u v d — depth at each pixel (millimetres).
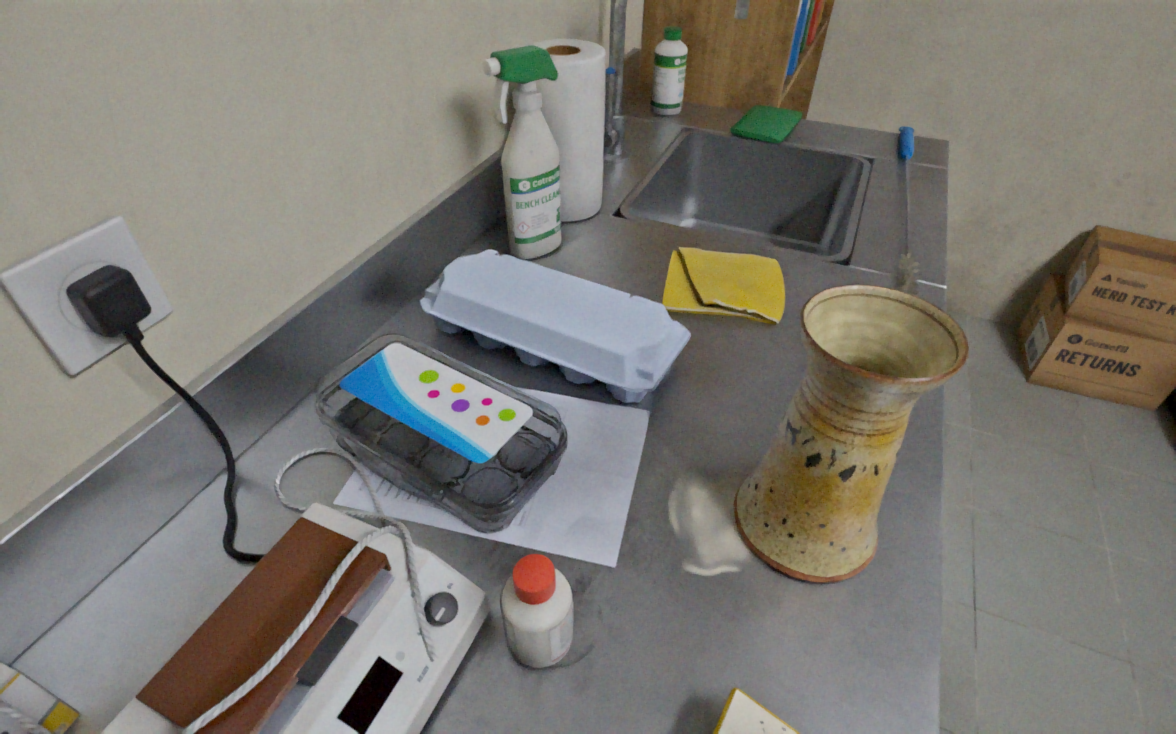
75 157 409
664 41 1158
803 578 486
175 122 462
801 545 476
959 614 1401
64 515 449
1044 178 1877
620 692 429
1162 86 1641
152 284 468
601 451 589
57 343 419
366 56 617
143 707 365
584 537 519
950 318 398
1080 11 1617
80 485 454
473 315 672
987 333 2148
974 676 1301
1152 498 1636
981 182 1952
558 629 409
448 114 764
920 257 842
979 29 1724
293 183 577
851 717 417
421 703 392
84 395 456
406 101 688
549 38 943
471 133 821
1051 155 1834
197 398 525
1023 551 1520
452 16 721
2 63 362
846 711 420
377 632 399
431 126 740
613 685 432
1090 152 1791
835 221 1155
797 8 1151
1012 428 1820
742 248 860
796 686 432
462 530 524
